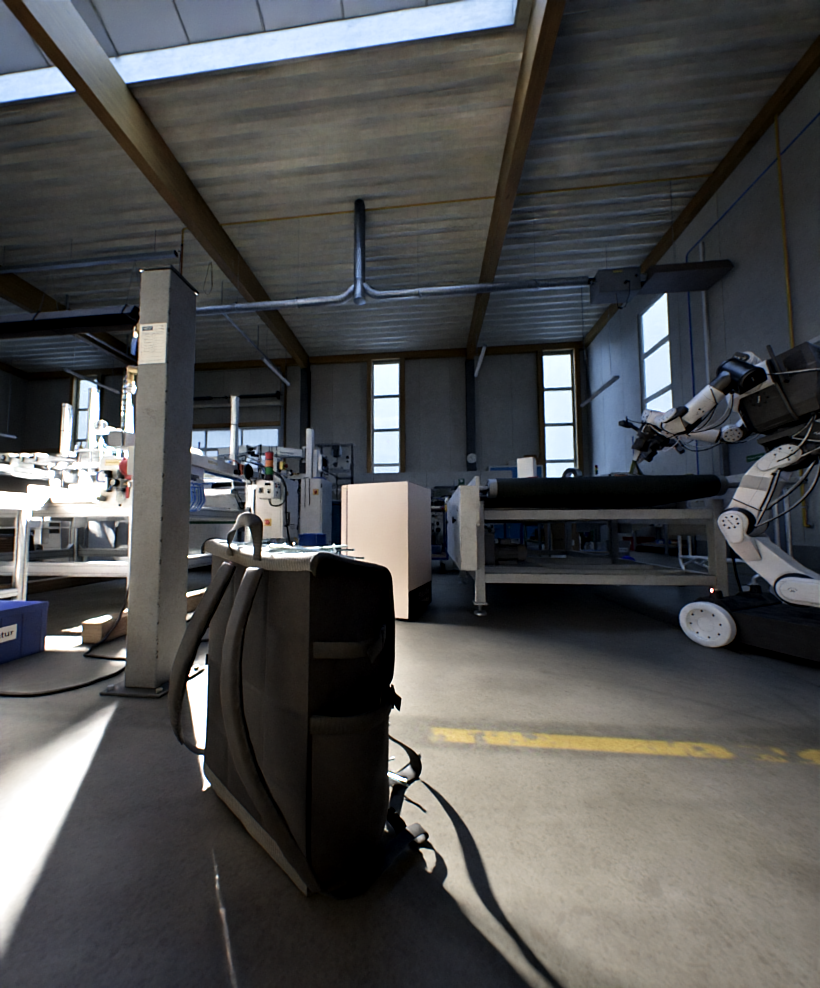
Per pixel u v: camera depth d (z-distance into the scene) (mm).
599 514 2090
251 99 4848
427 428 11177
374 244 7186
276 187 5990
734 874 539
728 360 1529
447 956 437
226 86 4646
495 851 579
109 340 10315
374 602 618
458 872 544
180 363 1269
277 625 562
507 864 556
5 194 6200
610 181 5919
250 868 551
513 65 4480
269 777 554
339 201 6339
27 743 872
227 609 676
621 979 415
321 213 6430
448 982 412
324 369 11665
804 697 1093
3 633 1382
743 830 617
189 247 7307
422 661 1395
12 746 860
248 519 615
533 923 473
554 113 4966
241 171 5757
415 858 567
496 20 4105
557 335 10468
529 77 4047
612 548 3145
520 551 2484
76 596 2735
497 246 6473
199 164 5709
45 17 3648
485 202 6359
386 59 4398
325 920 478
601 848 583
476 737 891
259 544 590
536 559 3215
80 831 619
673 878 533
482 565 2141
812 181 4377
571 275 8068
